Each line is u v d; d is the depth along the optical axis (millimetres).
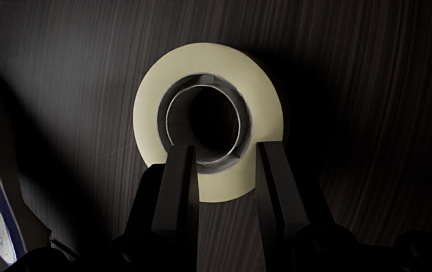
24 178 181
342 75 110
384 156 110
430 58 97
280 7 113
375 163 112
